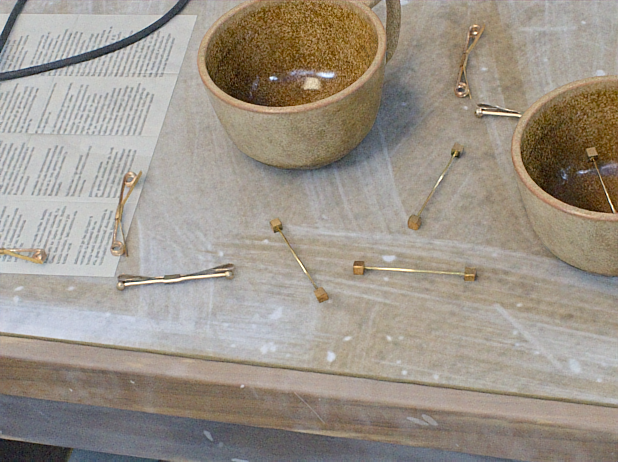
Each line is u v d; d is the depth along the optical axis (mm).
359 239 856
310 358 806
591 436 763
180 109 944
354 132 869
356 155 900
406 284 831
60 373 831
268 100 925
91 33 1001
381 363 798
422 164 889
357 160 897
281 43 922
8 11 1027
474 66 938
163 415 874
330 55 923
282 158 871
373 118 882
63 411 894
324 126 851
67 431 907
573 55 934
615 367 779
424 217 861
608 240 773
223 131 926
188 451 892
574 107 833
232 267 854
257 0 904
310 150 864
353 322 818
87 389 835
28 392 850
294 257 853
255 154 877
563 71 926
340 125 856
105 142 932
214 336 823
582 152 848
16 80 979
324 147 865
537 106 819
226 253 861
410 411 783
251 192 890
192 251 865
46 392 846
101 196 902
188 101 948
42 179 917
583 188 849
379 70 858
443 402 778
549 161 839
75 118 949
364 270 840
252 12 906
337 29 911
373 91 861
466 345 799
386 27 923
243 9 902
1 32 1013
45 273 867
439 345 801
